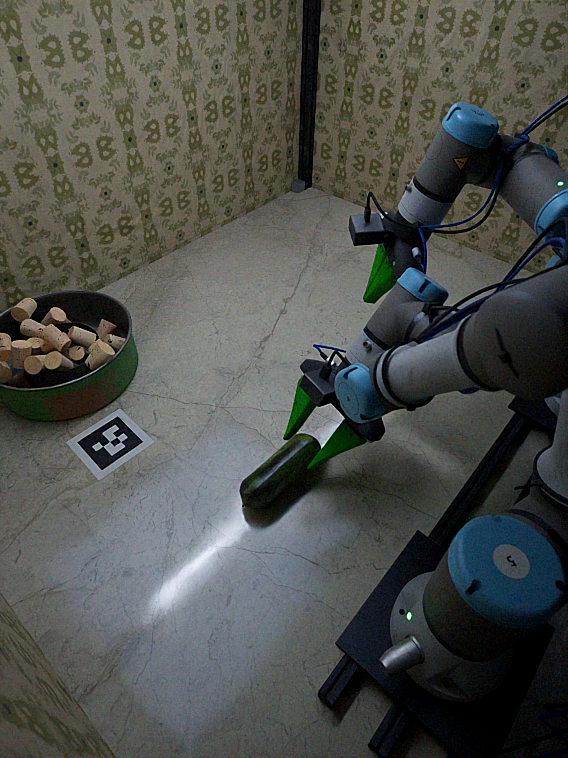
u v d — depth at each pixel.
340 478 0.712
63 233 0.908
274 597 0.594
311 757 0.487
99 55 0.802
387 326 0.587
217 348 0.907
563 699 1.164
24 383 0.812
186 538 0.647
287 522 0.663
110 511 0.674
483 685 0.473
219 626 0.571
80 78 0.798
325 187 1.346
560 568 0.388
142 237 1.051
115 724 0.505
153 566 0.620
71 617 0.577
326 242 1.171
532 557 0.394
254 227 1.219
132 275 1.071
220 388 0.836
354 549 0.637
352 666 0.525
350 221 0.670
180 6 0.865
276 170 1.274
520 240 1.064
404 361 0.436
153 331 0.940
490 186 0.604
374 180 1.228
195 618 0.577
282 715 0.511
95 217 0.942
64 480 0.708
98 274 1.012
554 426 0.748
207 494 0.693
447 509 0.656
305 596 0.595
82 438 0.760
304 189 1.360
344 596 0.595
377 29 1.022
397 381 0.448
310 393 0.595
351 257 1.125
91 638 0.561
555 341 0.278
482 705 0.496
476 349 0.335
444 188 0.594
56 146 0.822
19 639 0.484
